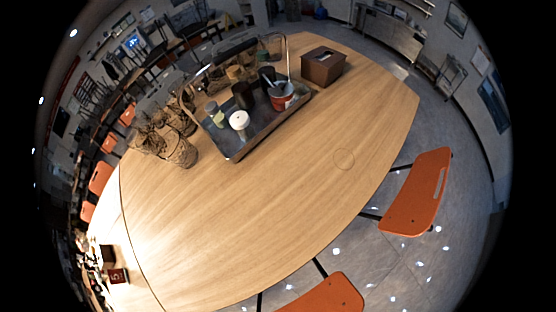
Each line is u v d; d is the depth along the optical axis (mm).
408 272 528
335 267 739
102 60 907
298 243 243
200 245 257
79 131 1023
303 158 312
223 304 190
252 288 209
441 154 224
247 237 259
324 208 264
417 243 623
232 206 288
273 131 349
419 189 250
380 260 676
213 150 351
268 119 360
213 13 2063
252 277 221
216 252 249
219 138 358
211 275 226
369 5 1426
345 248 787
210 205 294
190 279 219
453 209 568
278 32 226
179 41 1083
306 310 199
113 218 300
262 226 265
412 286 426
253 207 283
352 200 260
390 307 403
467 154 686
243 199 292
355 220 857
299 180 294
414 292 372
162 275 218
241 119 277
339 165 294
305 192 282
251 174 312
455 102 1042
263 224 267
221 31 2882
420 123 1063
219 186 310
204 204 297
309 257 228
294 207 273
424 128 1030
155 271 222
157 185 333
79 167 707
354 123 331
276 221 266
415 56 1275
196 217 286
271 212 275
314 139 327
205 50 1294
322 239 239
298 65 455
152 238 267
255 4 1807
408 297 374
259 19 2189
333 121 340
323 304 191
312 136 330
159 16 1386
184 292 200
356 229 828
